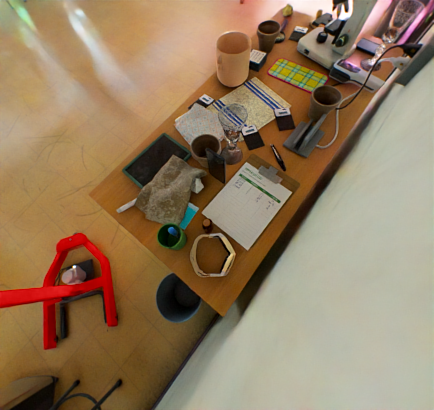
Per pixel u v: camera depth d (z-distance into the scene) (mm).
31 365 1223
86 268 1374
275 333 297
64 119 1934
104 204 736
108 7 2583
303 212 822
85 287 1283
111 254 1434
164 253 657
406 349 117
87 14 2558
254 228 662
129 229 695
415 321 123
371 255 208
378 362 127
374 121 709
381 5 2223
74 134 1858
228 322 728
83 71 2167
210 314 1256
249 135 790
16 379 1203
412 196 211
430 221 165
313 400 154
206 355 695
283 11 1047
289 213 677
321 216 507
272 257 788
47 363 1221
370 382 124
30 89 2122
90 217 1548
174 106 1898
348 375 141
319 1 2325
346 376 142
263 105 846
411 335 120
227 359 434
